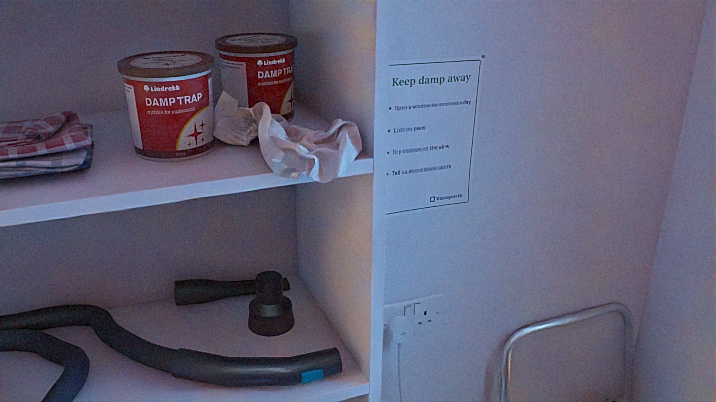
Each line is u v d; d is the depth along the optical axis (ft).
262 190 3.592
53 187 2.265
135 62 2.465
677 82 4.611
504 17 3.881
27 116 2.999
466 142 4.109
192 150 2.509
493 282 4.659
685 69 4.594
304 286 3.739
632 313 5.399
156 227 3.441
